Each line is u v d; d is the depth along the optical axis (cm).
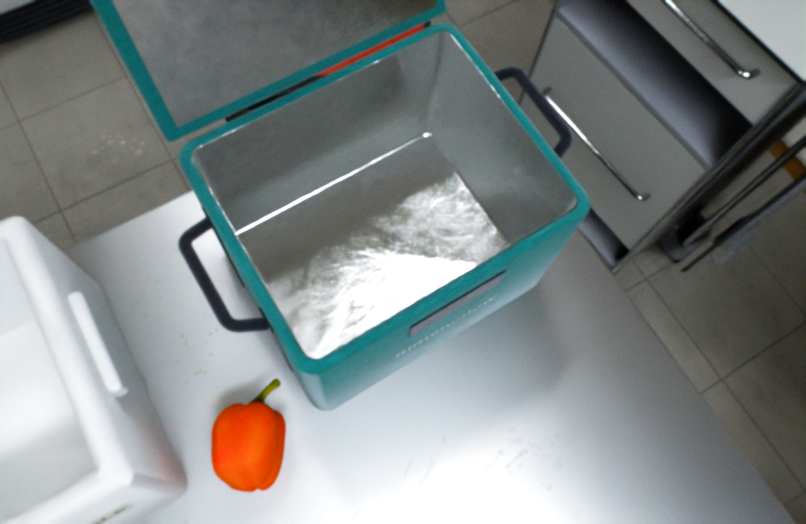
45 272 57.2
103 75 185.4
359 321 74.6
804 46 91.6
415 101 75.5
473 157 76.0
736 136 118.1
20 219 58.9
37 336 70.8
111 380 56.4
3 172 173.4
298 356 53.9
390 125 77.0
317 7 59.3
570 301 78.2
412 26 65.6
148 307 75.1
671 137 119.9
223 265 77.3
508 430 72.5
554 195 63.9
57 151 176.4
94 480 51.1
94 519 55.3
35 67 185.1
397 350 63.6
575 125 138.8
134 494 55.2
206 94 58.7
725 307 171.6
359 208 79.5
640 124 124.8
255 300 61.9
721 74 103.0
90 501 50.9
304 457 70.3
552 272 79.4
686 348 167.1
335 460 70.4
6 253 59.1
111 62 187.1
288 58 60.7
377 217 79.2
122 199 172.6
